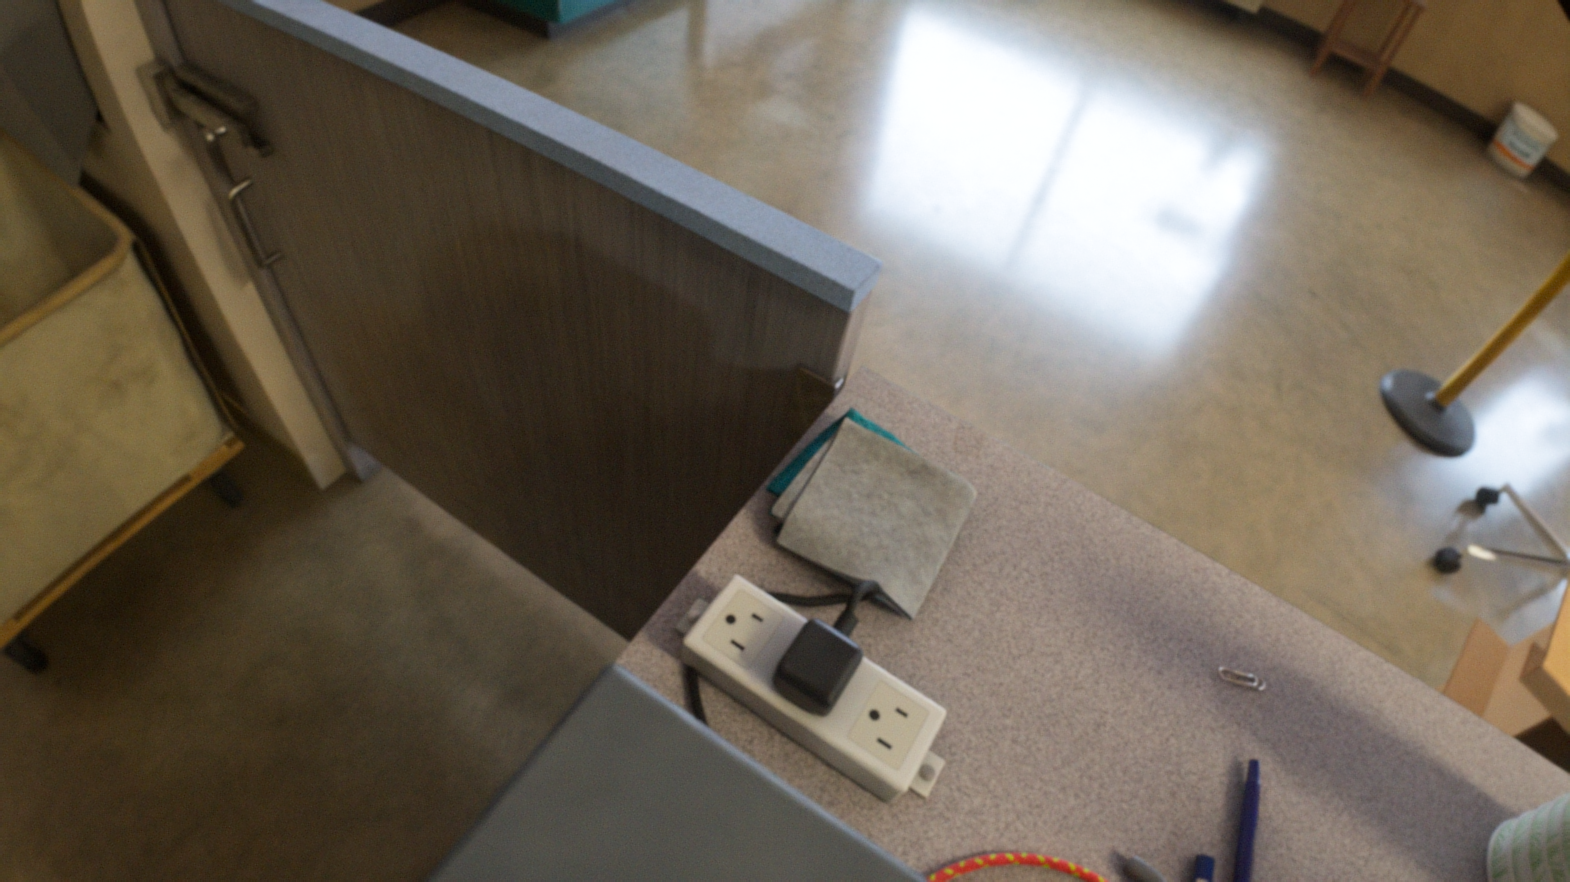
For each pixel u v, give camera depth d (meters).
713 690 0.431
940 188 2.378
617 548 1.018
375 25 0.645
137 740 1.152
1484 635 1.017
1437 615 1.628
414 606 1.366
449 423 1.064
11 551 1.026
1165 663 0.475
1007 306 2.073
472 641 1.342
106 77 0.802
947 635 0.470
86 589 1.287
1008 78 2.917
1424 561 1.720
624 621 1.195
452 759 1.219
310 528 1.430
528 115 0.578
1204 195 2.587
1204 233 2.436
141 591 1.304
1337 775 0.440
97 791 1.092
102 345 1.019
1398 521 1.787
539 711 1.285
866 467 0.509
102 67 0.791
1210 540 1.678
